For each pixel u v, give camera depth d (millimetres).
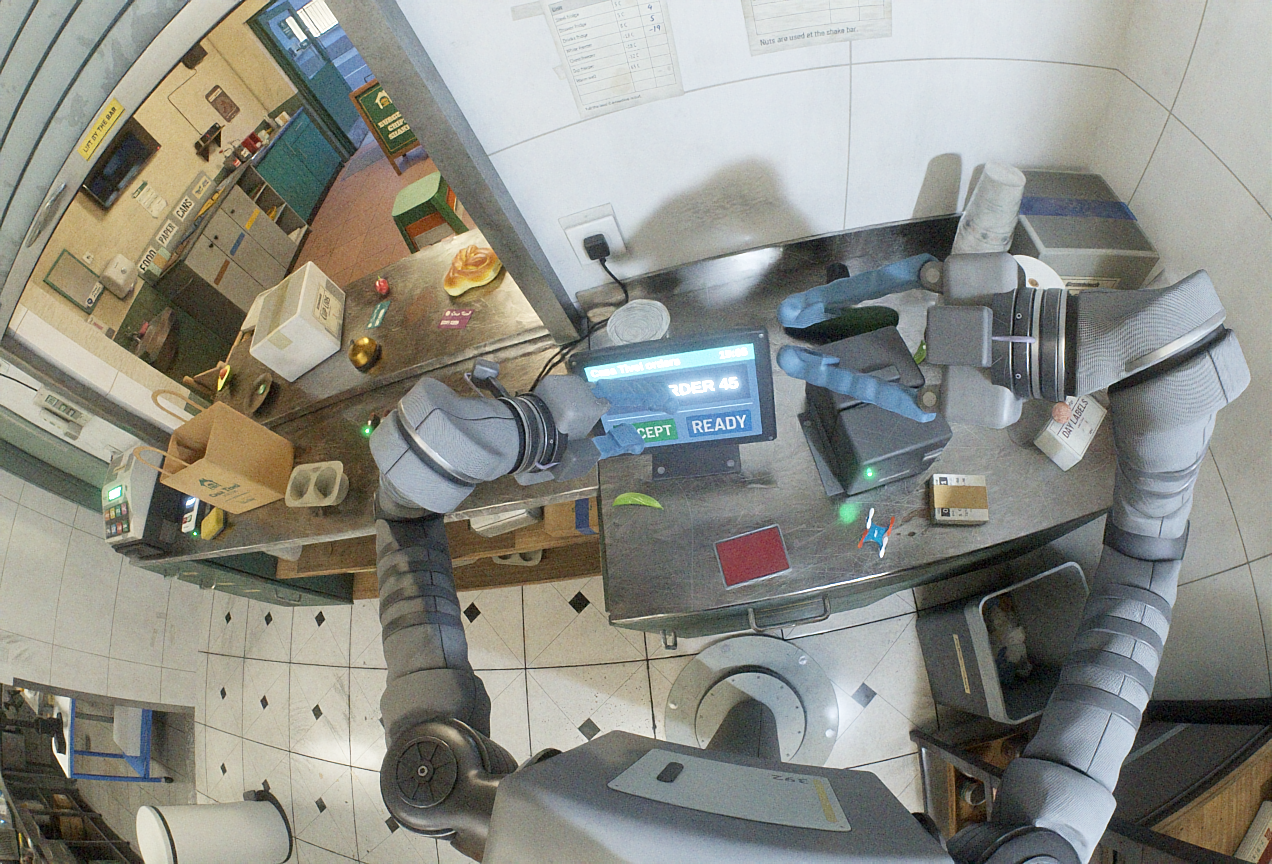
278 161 3364
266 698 1819
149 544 1045
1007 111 521
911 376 573
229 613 2119
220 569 1217
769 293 848
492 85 513
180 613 2051
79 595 1433
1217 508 416
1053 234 513
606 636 1563
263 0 2517
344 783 1542
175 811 1072
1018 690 921
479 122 560
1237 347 102
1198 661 427
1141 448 179
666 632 1007
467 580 1677
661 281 868
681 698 1367
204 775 1714
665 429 639
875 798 309
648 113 577
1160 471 185
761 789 329
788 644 1348
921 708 1174
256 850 1262
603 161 644
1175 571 249
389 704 380
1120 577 282
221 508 990
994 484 593
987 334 199
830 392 600
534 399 384
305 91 3618
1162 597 240
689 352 566
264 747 1705
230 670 1955
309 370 1128
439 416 289
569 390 384
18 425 1033
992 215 513
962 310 208
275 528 972
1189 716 401
